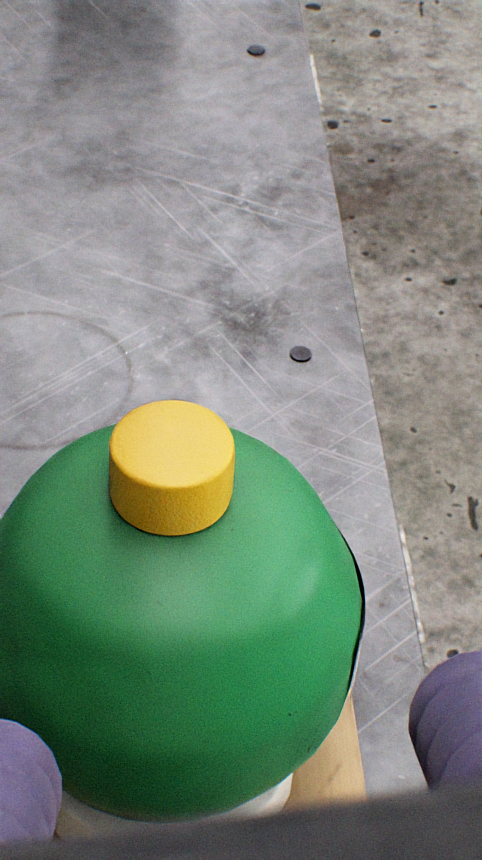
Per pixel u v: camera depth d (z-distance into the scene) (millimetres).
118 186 790
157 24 900
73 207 776
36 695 446
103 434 478
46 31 890
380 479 655
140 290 734
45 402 679
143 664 430
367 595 611
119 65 868
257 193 791
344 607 465
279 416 679
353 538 632
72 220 769
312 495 471
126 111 837
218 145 819
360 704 575
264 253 758
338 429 675
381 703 576
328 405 685
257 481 461
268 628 437
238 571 439
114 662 432
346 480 654
